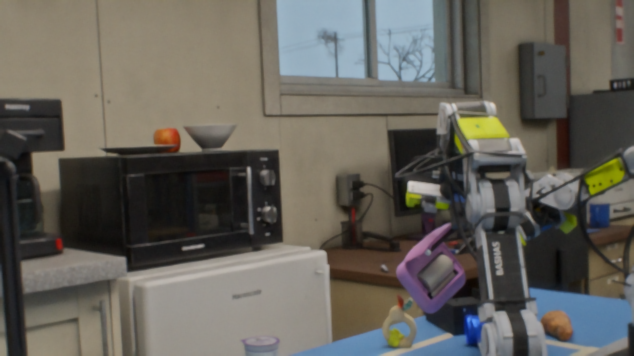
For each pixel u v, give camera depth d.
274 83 2.627
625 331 1.640
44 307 1.516
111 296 1.616
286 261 1.928
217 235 1.929
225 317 1.800
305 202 2.758
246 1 2.551
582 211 2.614
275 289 1.904
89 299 1.582
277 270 1.907
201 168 1.890
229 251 2.058
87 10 2.161
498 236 1.115
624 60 4.484
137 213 1.770
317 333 2.008
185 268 1.801
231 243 1.960
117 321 1.627
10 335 0.981
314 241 2.793
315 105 2.762
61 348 1.551
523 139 3.750
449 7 3.503
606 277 2.942
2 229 0.971
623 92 3.820
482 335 1.087
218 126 2.051
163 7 2.332
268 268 1.887
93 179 1.868
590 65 4.201
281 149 2.673
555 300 1.970
